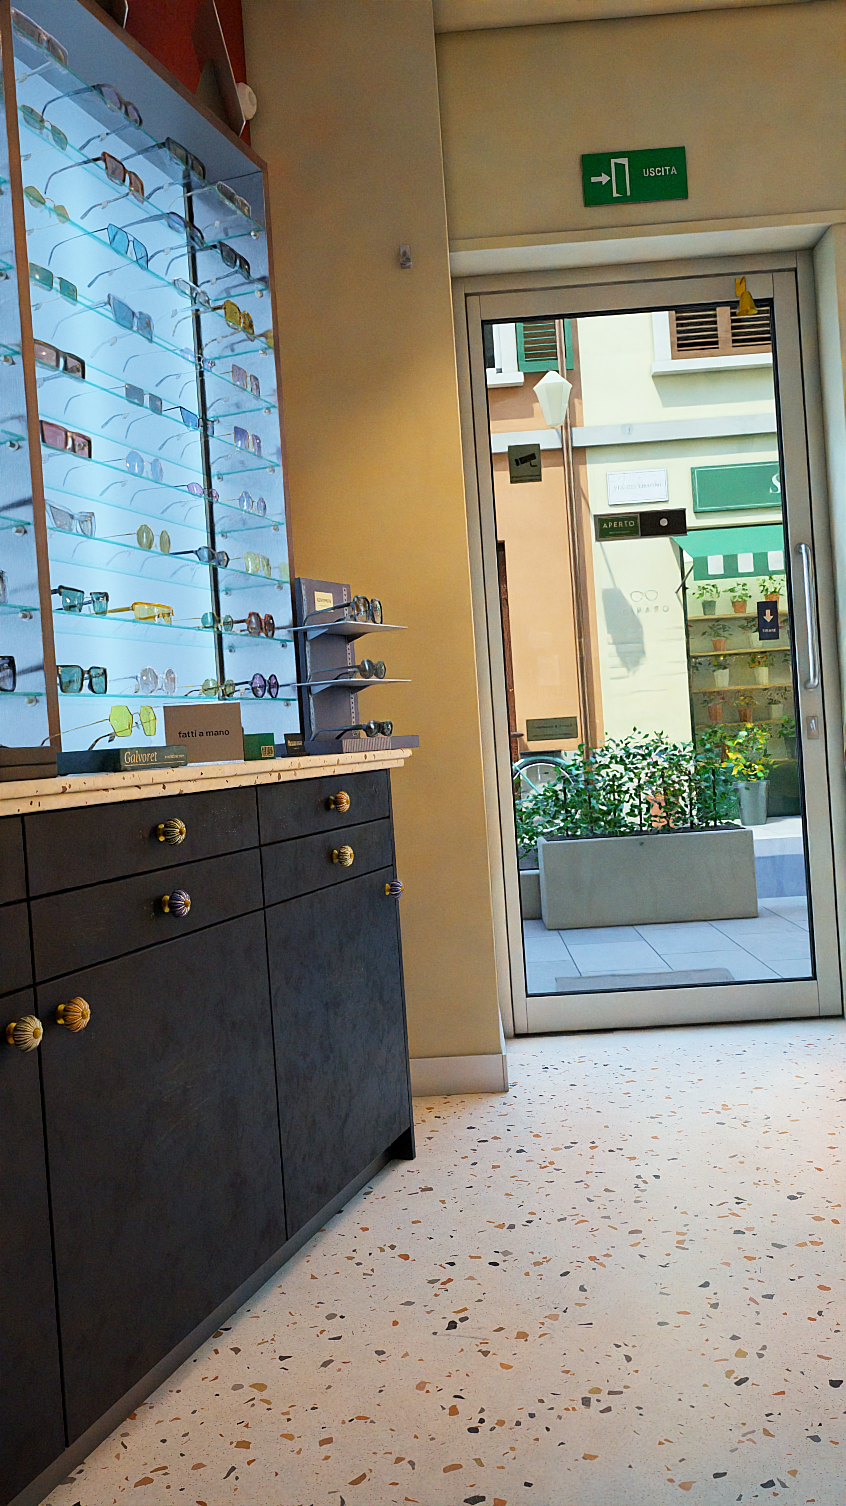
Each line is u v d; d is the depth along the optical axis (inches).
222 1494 59.58
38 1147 58.33
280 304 123.64
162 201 103.36
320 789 91.58
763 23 135.44
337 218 123.36
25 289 72.66
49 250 87.81
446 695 123.60
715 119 135.72
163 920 69.95
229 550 106.99
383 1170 103.19
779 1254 82.01
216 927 75.63
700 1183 95.55
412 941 124.00
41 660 72.27
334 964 92.08
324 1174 88.21
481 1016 123.88
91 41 84.25
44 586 72.68
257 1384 69.70
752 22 135.47
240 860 79.08
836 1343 69.95
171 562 101.22
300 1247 88.15
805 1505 55.81
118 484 94.44
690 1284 78.51
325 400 123.62
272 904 84.11
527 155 136.39
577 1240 86.43
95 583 90.73
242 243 105.58
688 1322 73.55
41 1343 57.69
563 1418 64.18
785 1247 83.03
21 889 58.29
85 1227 61.40
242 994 78.26
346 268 123.39
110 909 65.09
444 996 123.97
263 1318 77.75
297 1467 61.40
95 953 63.58
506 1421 64.26
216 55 100.59
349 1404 66.94
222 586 107.34
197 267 107.18
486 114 136.47
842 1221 86.65
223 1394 68.86
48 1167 58.99
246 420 106.00
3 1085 56.25
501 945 145.08
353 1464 61.33
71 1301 60.00
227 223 106.02
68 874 61.82
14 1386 55.73
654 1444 61.32
